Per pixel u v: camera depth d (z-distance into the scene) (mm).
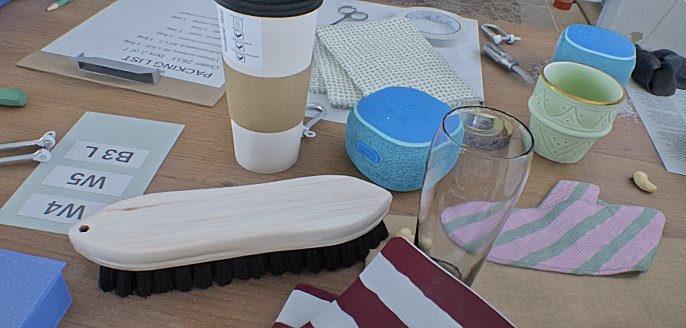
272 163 444
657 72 652
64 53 569
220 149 471
